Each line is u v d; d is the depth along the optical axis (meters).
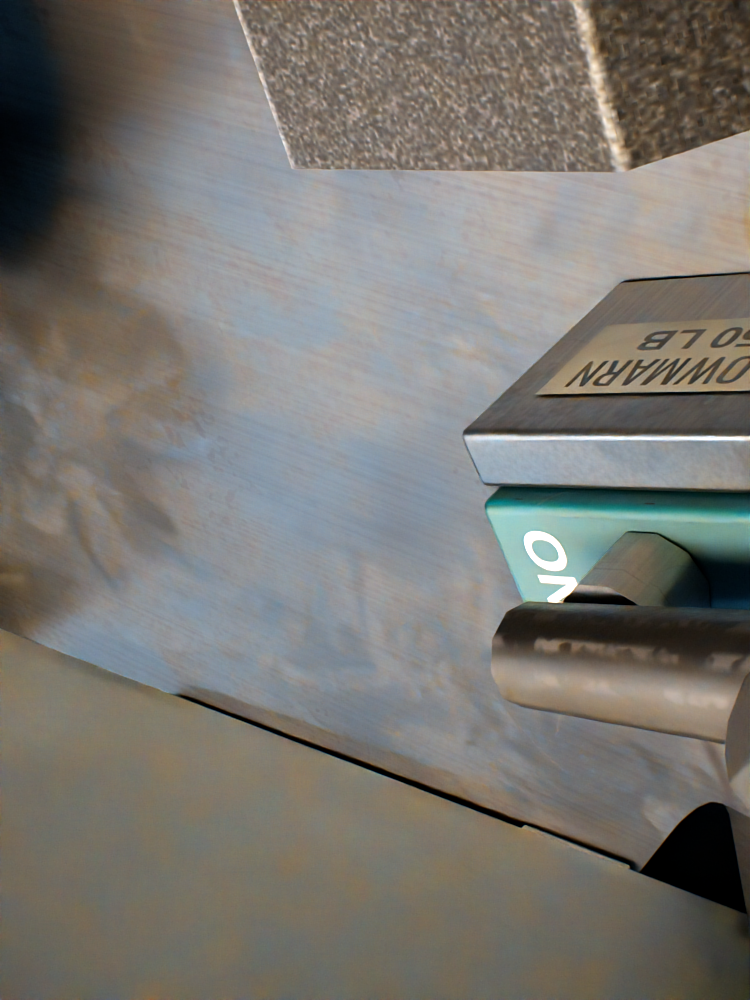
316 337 0.396
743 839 0.057
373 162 0.317
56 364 0.465
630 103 0.280
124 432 0.464
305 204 0.374
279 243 0.385
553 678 0.270
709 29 0.276
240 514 0.453
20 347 0.471
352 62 0.307
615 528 0.288
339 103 0.314
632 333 0.310
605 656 0.263
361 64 0.306
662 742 0.403
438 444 0.391
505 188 0.338
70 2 0.382
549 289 0.345
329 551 0.439
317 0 0.304
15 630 0.567
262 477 0.438
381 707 0.464
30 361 0.472
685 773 0.404
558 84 0.283
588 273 0.337
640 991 0.050
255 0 0.312
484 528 0.398
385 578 0.431
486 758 0.448
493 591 0.409
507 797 0.453
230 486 0.449
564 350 0.316
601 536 0.291
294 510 0.438
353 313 0.384
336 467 0.418
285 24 0.311
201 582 0.483
